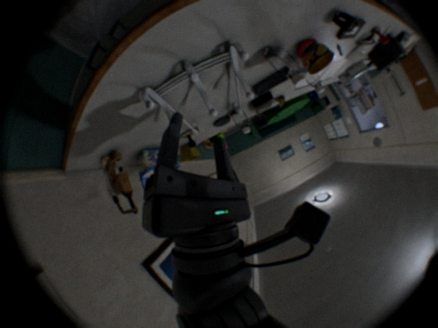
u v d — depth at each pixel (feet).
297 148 11.908
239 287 0.171
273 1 0.244
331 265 2.186
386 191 2.616
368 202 3.304
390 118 2.766
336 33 0.427
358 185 5.008
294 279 2.588
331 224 4.215
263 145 12.643
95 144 0.619
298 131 11.915
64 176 0.465
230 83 0.920
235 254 0.202
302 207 0.196
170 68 0.512
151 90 0.554
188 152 1.869
